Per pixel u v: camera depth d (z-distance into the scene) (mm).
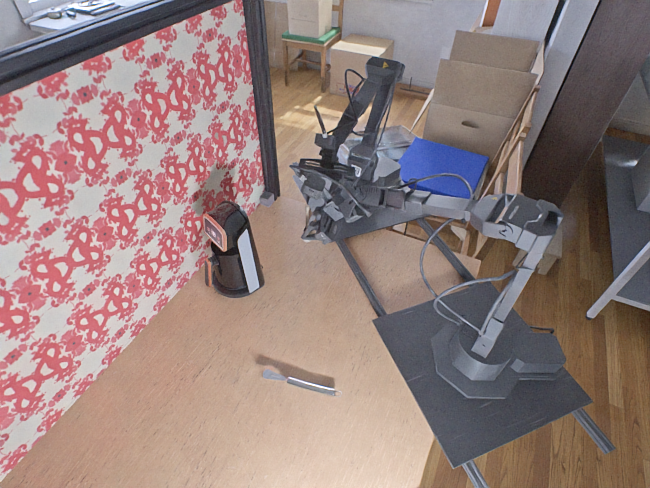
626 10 1749
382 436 832
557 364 867
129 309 943
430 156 1995
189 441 821
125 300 920
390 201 785
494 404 855
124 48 704
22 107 582
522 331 987
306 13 3282
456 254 1211
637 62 1856
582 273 2140
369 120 1239
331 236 859
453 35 3360
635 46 1820
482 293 1071
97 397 884
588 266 2177
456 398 864
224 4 894
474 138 2061
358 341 994
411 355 938
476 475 764
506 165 1474
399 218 1287
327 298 1088
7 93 525
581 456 1484
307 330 1015
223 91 994
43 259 696
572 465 1461
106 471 778
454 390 877
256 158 1249
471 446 794
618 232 2044
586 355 1787
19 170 609
